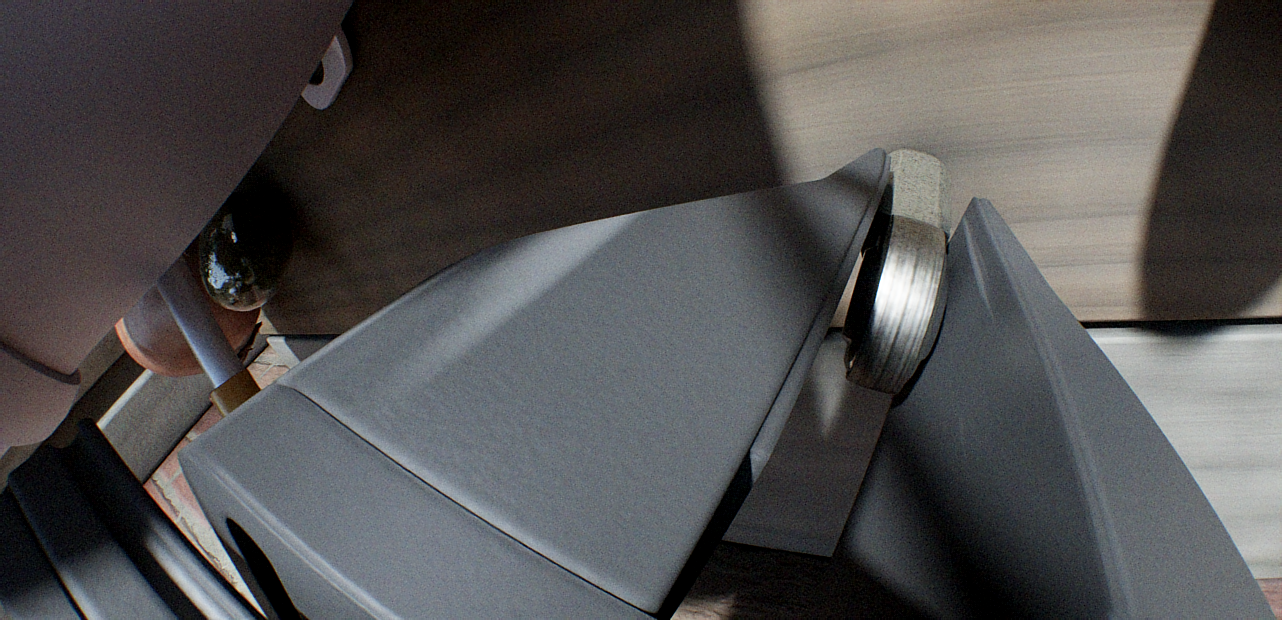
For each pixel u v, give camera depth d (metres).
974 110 0.080
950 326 0.066
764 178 0.106
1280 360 0.074
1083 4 0.061
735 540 0.214
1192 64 0.057
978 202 0.074
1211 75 0.056
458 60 0.115
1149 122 0.066
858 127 0.091
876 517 0.064
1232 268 0.071
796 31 0.084
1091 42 0.064
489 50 0.110
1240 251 0.069
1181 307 0.081
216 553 0.376
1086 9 0.061
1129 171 0.073
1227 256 0.071
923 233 0.063
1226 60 0.054
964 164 0.086
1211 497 0.102
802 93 0.091
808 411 0.145
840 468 0.156
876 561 0.058
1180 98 0.061
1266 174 0.059
